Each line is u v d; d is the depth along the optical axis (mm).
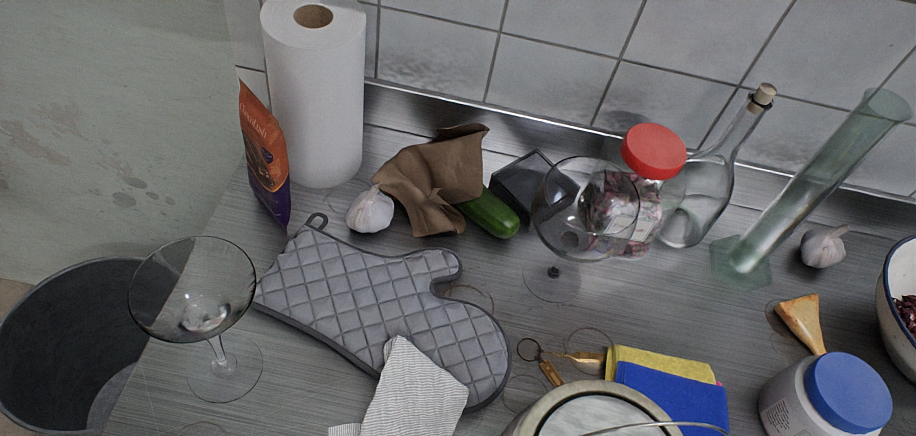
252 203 799
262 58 865
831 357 667
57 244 1400
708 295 813
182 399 645
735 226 890
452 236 812
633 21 728
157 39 876
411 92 846
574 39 760
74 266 1203
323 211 807
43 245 1414
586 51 771
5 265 1527
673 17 715
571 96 830
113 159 1113
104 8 848
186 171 1108
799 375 674
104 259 1222
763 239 883
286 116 733
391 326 696
